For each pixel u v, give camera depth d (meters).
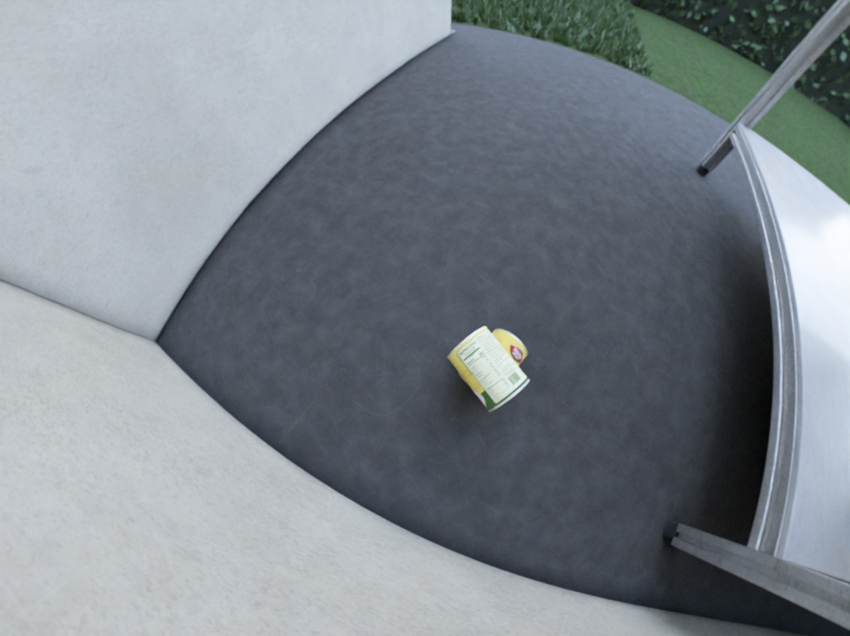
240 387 0.524
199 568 0.138
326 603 0.176
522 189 0.674
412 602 0.226
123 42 0.220
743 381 0.468
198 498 0.215
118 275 0.412
